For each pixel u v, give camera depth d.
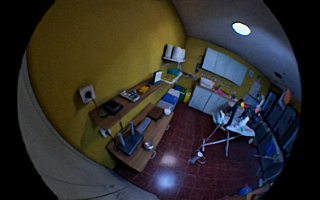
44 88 0.089
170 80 1.248
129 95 0.626
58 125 0.177
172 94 2.168
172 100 1.909
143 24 0.490
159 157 1.238
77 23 0.115
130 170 0.926
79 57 0.226
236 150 1.288
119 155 0.571
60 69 0.153
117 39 0.382
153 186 0.751
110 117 0.407
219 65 1.937
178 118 2.233
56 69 0.132
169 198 0.568
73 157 0.163
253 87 1.625
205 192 0.579
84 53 0.242
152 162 1.134
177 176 0.935
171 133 1.763
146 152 0.665
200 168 1.049
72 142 0.263
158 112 1.124
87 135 0.392
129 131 0.831
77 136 0.307
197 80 2.768
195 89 2.388
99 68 0.370
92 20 0.170
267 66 0.626
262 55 0.532
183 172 1.001
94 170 0.263
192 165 1.120
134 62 0.644
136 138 0.715
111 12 0.221
